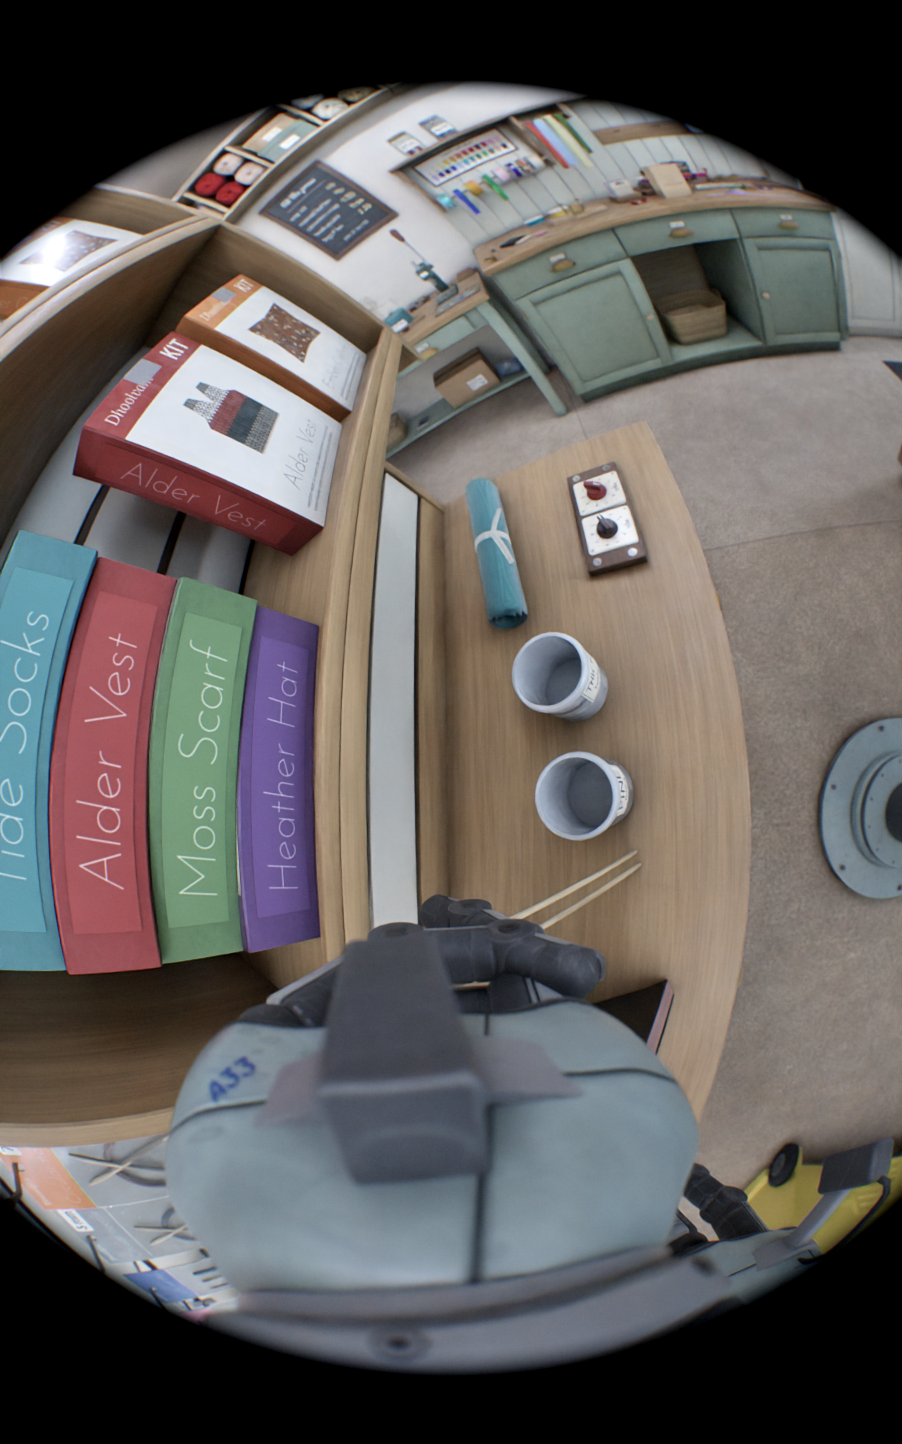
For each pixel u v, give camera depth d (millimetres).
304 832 189
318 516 236
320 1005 66
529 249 577
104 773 113
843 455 664
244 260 132
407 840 479
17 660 83
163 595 143
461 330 1005
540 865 452
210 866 147
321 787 177
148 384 122
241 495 192
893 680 632
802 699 844
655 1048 230
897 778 539
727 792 331
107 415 106
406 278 977
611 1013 321
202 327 136
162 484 161
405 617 529
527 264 656
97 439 109
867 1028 444
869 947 554
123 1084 76
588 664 357
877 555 644
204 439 162
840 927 645
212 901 144
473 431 1845
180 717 144
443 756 558
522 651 400
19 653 83
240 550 329
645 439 412
